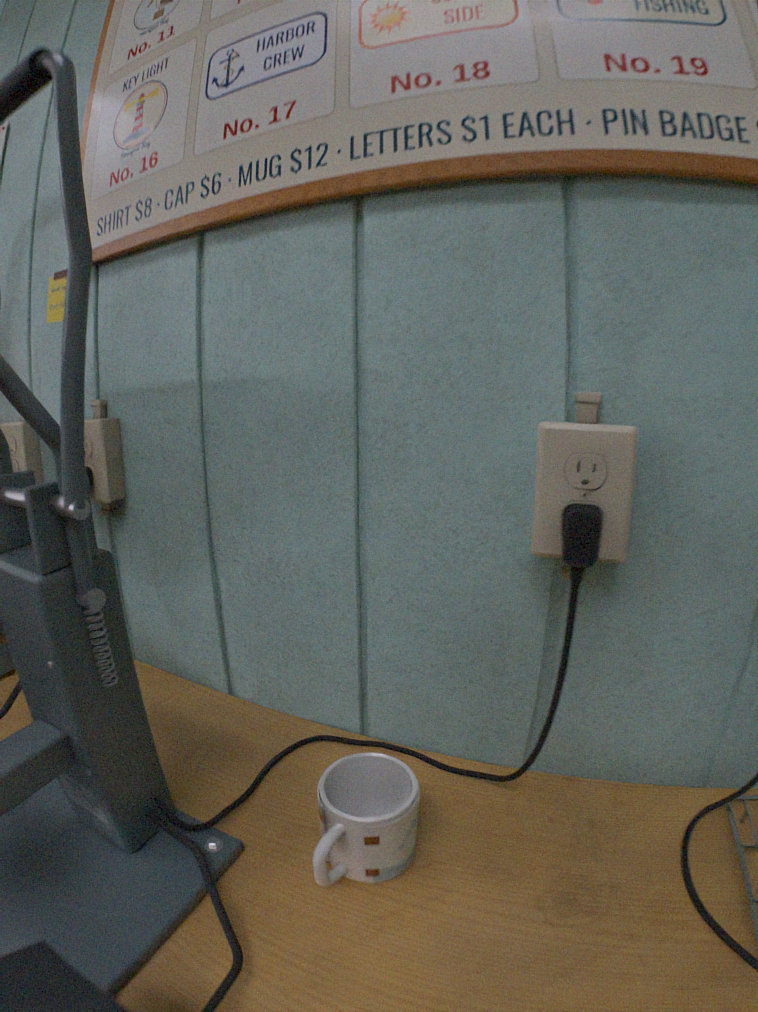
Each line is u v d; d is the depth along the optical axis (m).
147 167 0.492
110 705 0.321
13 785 0.251
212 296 0.510
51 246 0.611
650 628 0.400
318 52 0.385
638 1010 0.181
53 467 0.690
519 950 0.257
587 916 0.278
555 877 0.325
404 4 0.341
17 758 0.264
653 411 0.368
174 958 0.242
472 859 0.357
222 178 0.456
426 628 0.488
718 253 0.318
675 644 0.393
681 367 0.352
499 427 0.422
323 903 0.313
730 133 0.271
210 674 0.631
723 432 0.347
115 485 0.605
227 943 0.264
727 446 0.348
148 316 0.552
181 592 0.618
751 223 0.299
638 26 0.271
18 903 0.240
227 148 0.446
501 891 0.318
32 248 0.640
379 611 0.505
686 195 0.316
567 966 0.235
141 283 0.548
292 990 0.228
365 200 0.424
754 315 0.317
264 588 0.558
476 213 0.389
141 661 0.692
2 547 0.308
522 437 0.416
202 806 0.415
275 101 0.415
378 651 0.516
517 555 0.438
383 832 0.317
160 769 0.368
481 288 0.403
